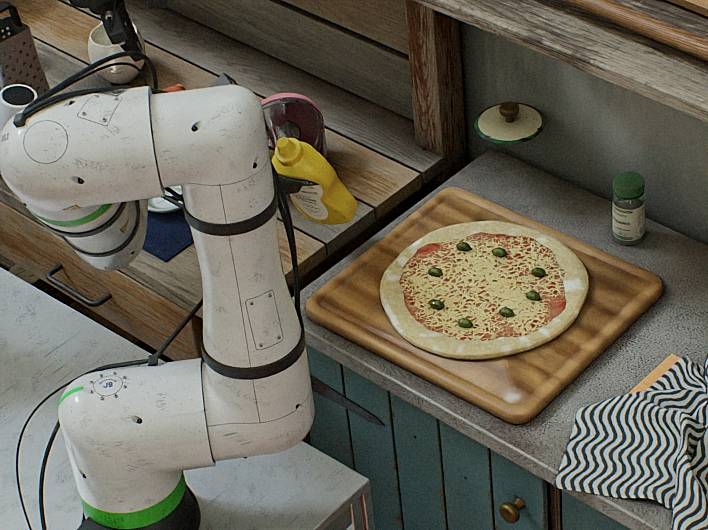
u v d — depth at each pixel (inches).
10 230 121.84
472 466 103.34
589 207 112.23
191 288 110.39
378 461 110.41
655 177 109.37
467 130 119.36
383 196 115.48
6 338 108.66
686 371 99.74
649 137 107.91
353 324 104.78
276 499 97.02
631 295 104.58
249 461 99.30
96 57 125.38
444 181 119.31
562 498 100.29
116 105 80.22
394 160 118.47
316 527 95.35
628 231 108.42
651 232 109.93
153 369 90.90
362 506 98.36
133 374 90.66
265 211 83.13
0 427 103.00
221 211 82.21
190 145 80.12
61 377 105.67
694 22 91.14
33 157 79.58
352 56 121.64
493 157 116.86
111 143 79.61
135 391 89.77
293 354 88.03
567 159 114.03
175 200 96.32
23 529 97.00
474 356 101.37
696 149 105.74
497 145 118.04
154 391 89.70
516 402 99.02
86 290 118.69
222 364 87.74
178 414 89.29
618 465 95.77
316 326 106.23
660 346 102.44
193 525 95.28
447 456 104.63
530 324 102.70
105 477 90.56
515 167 115.88
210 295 86.16
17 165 79.84
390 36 117.73
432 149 118.29
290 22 124.42
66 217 83.50
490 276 106.04
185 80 127.22
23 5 136.60
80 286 118.99
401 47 117.55
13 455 101.23
